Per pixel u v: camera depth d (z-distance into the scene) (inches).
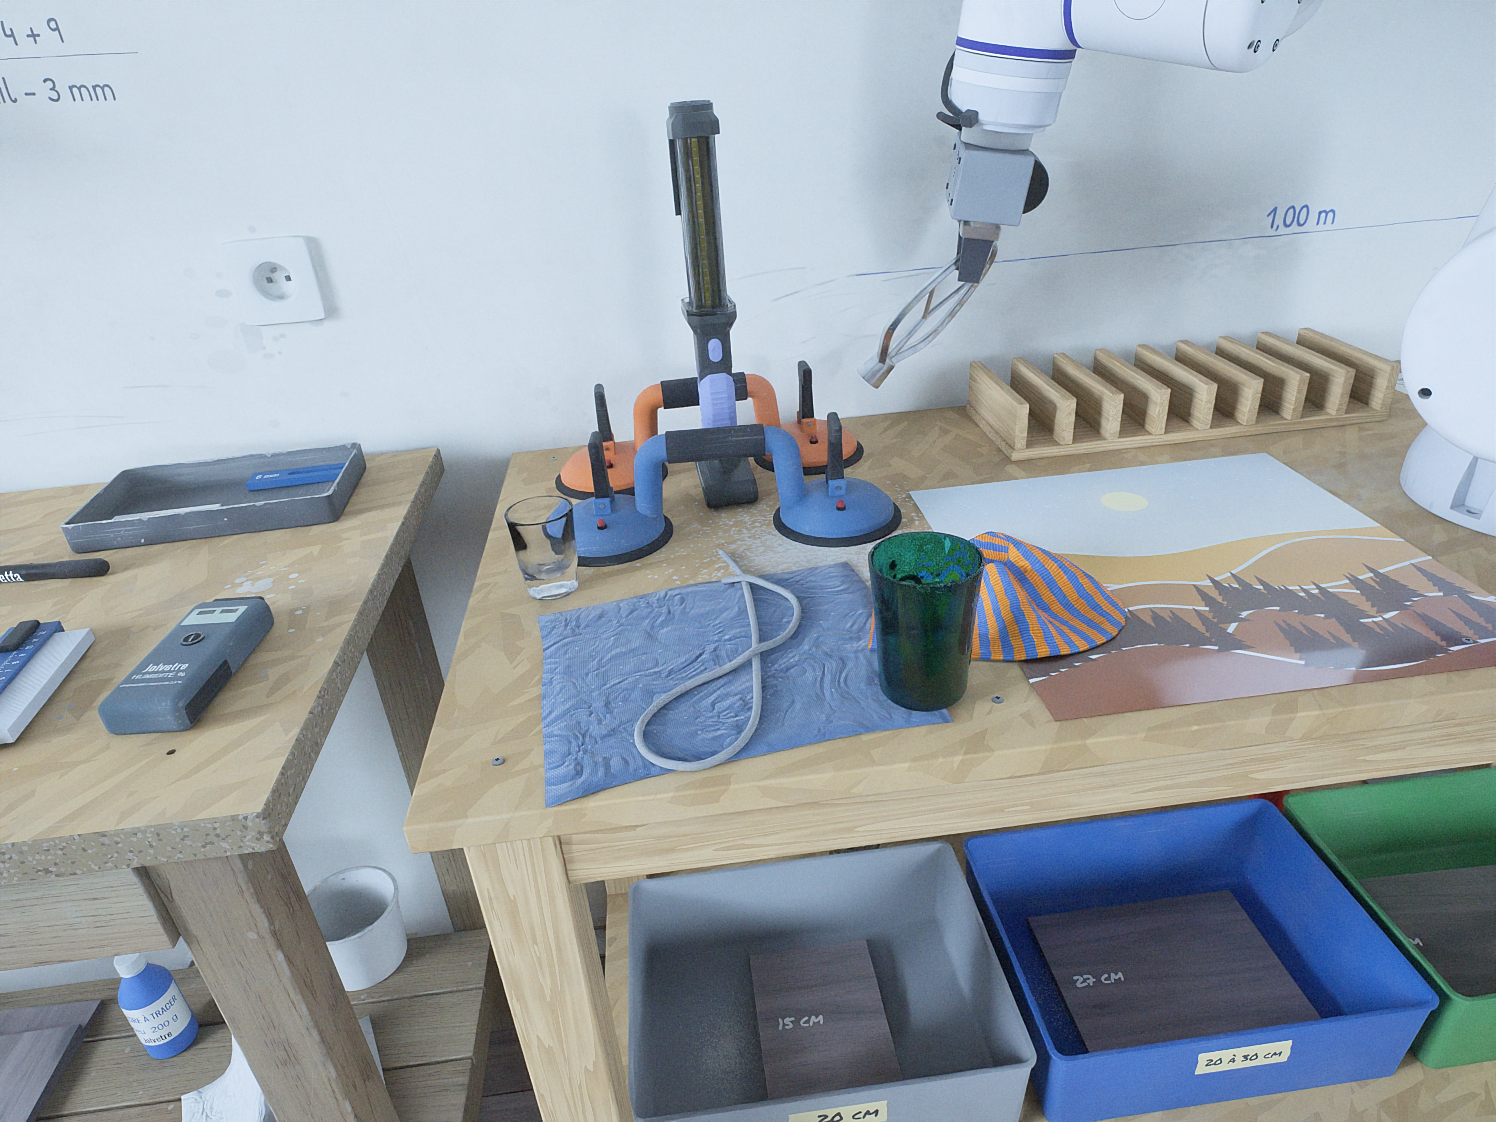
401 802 51.19
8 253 36.58
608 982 47.23
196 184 36.14
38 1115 42.42
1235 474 35.06
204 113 35.07
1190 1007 42.91
